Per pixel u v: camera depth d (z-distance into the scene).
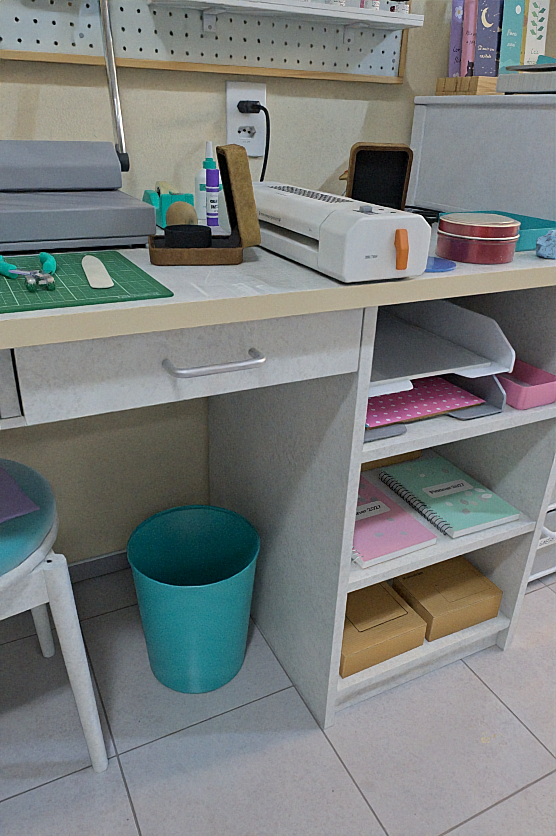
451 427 0.881
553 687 1.120
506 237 0.766
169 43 0.972
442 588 1.142
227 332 0.647
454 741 1.016
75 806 0.903
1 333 0.520
